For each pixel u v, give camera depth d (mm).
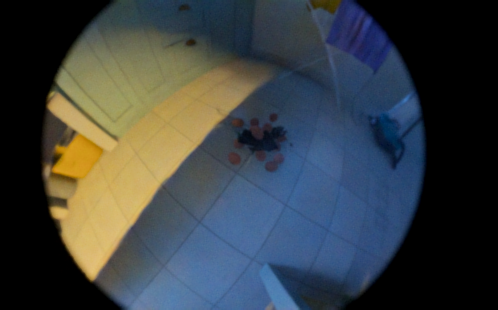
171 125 711
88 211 393
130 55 403
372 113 866
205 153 618
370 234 362
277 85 968
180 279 319
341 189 518
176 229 432
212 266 362
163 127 703
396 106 535
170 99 847
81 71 234
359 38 335
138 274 295
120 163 569
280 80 1023
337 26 375
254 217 471
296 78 1083
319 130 722
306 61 1047
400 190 460
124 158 587
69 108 264
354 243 360
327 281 286
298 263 357
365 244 341
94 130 444
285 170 579
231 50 1069
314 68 1049
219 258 382
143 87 587
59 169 296
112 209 432
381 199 456
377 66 361
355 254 327
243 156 614
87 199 427
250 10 811
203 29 638
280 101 848
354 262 305
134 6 234
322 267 330
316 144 663
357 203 468
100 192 466
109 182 504
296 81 1045
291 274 334
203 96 855
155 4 295
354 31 320
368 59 382
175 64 678
